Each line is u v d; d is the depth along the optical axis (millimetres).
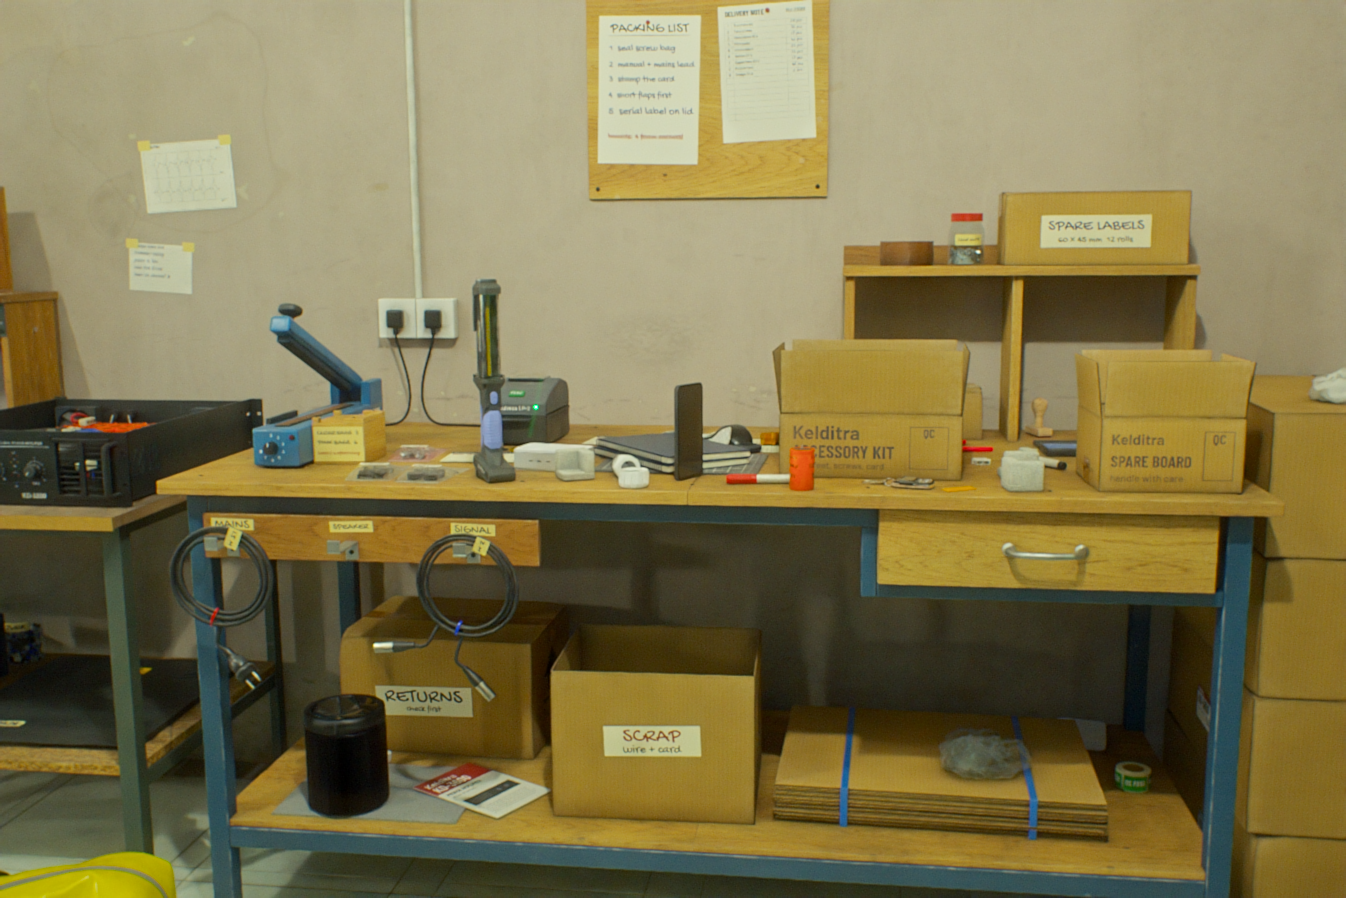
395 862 2733
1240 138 2718
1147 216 2583
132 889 1957
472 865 2718
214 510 2355
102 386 3155
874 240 2852
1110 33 2719
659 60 2841
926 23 2765
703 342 2939
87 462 2566
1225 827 2198
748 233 2887
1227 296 2772
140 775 2527
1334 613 2207
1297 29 2670
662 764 2418
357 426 2458
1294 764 2255
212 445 2809
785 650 3029
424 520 2284
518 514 2278
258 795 2564
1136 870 2237
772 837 2368
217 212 3045
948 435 2252
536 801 2527
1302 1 2660
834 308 2888
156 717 2742
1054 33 2734
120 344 3131
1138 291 2795
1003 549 2149
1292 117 2698
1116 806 2486
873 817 2397
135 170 3055
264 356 3086
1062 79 2746
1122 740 2811
